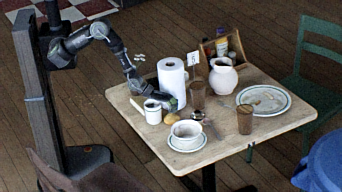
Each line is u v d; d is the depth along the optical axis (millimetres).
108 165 3186
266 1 5369
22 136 4274
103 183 3079
